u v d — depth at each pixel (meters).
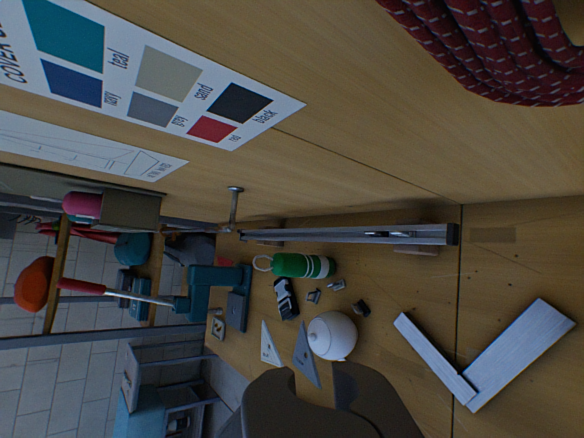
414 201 0.524
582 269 0.382
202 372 3.441
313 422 0.117
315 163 0.365
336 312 0.647
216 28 0.155
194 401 2.877
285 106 0.230
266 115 0.248
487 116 0.216
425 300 0.543
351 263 0.700
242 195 0.622
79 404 2.792
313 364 0.754
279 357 0.874
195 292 0.973
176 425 3.008
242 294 1.074
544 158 0.283
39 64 0.204
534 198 0.428
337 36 0.152
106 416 2.920
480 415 0.451
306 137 0.288
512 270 0.442
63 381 2.722
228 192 0.603
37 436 2.615
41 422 2.631
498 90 0.120
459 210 0.515
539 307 0.403
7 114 0.298
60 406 2.709
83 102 0.254
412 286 0.568
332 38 0.154
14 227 2.412
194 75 0.198
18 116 0.300
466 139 0.258
